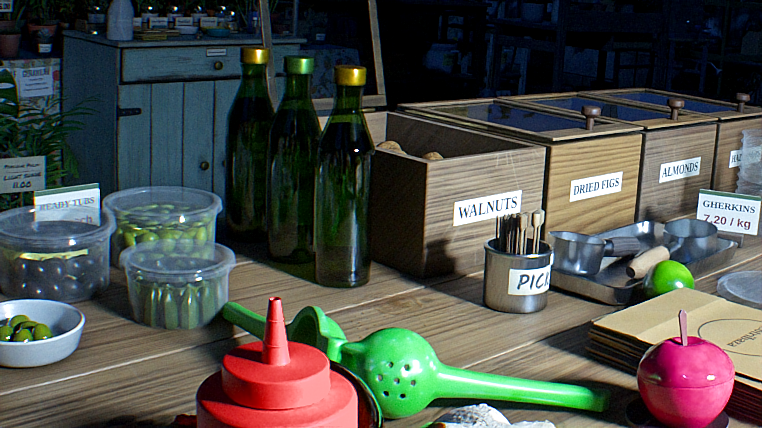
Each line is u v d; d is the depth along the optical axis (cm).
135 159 299.8
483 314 85.4
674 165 128.3
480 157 96.8
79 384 60.2
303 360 30.9
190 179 319.6
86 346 66.4
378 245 96.1
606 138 114.6
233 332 73.8
